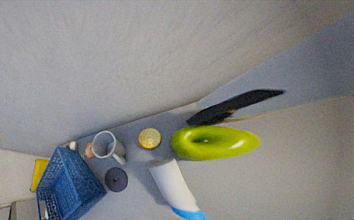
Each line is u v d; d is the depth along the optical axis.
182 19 0.081
